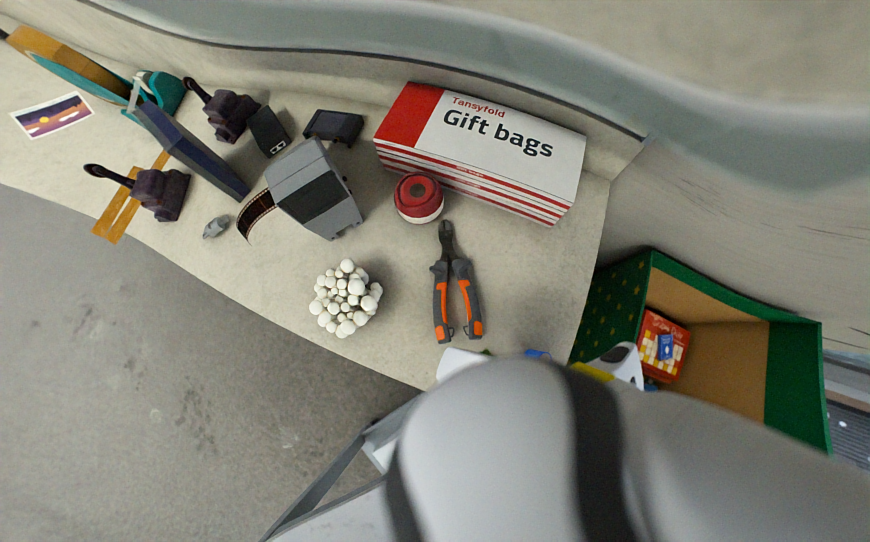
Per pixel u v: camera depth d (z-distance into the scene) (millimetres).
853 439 1057
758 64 86
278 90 537
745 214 362
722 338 719
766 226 365
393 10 108
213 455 1157
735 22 91
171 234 477
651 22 93
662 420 117
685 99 92
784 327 575
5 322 1356
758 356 602
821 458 85
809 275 432
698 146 109
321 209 360
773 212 338
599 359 233
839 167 96
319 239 457
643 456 111
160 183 432
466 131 384
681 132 107
